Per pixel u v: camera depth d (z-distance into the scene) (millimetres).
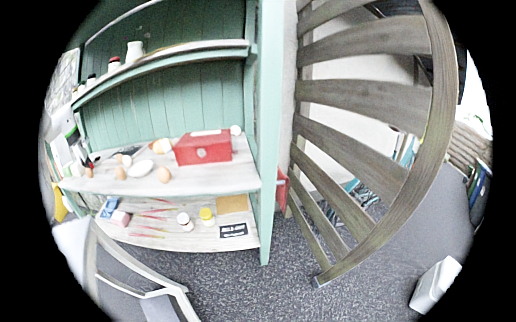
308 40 545
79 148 191
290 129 899
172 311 215
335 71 769
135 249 603
